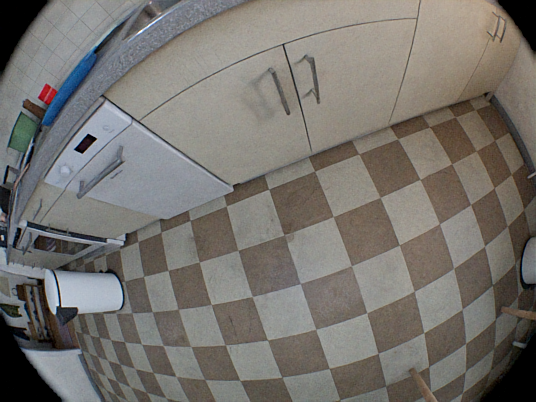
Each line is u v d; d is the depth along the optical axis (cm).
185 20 24.1
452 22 30.7
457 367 50.9
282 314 89.7
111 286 109.4
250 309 94.1
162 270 113.1
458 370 49.6
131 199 75.6
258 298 94.8
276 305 91.7
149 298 110.5
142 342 103.0
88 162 46.7
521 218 60.3
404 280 78.9
